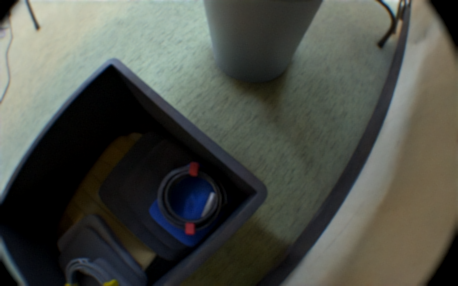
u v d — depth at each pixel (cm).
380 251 21.0
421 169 23.2
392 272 15.9
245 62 53.5
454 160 16.0
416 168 24.7
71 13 78.2
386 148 39.7
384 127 47.2
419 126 29.7
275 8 33.5
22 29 80.0
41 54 70.9
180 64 65.7
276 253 50.2
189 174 43.6
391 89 55.5
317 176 55.8
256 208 30.8
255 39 43.6
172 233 42.3
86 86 37.1
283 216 53.0
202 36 69.1
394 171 31.2
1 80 68.8
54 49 71.0
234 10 36.6
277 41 43.8
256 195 31.4
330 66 66.0
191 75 64.5
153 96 35.9
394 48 70.7
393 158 34.2
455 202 12.6
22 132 60.0
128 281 39.4
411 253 15.2
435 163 20.2
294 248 48.3
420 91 34.9
